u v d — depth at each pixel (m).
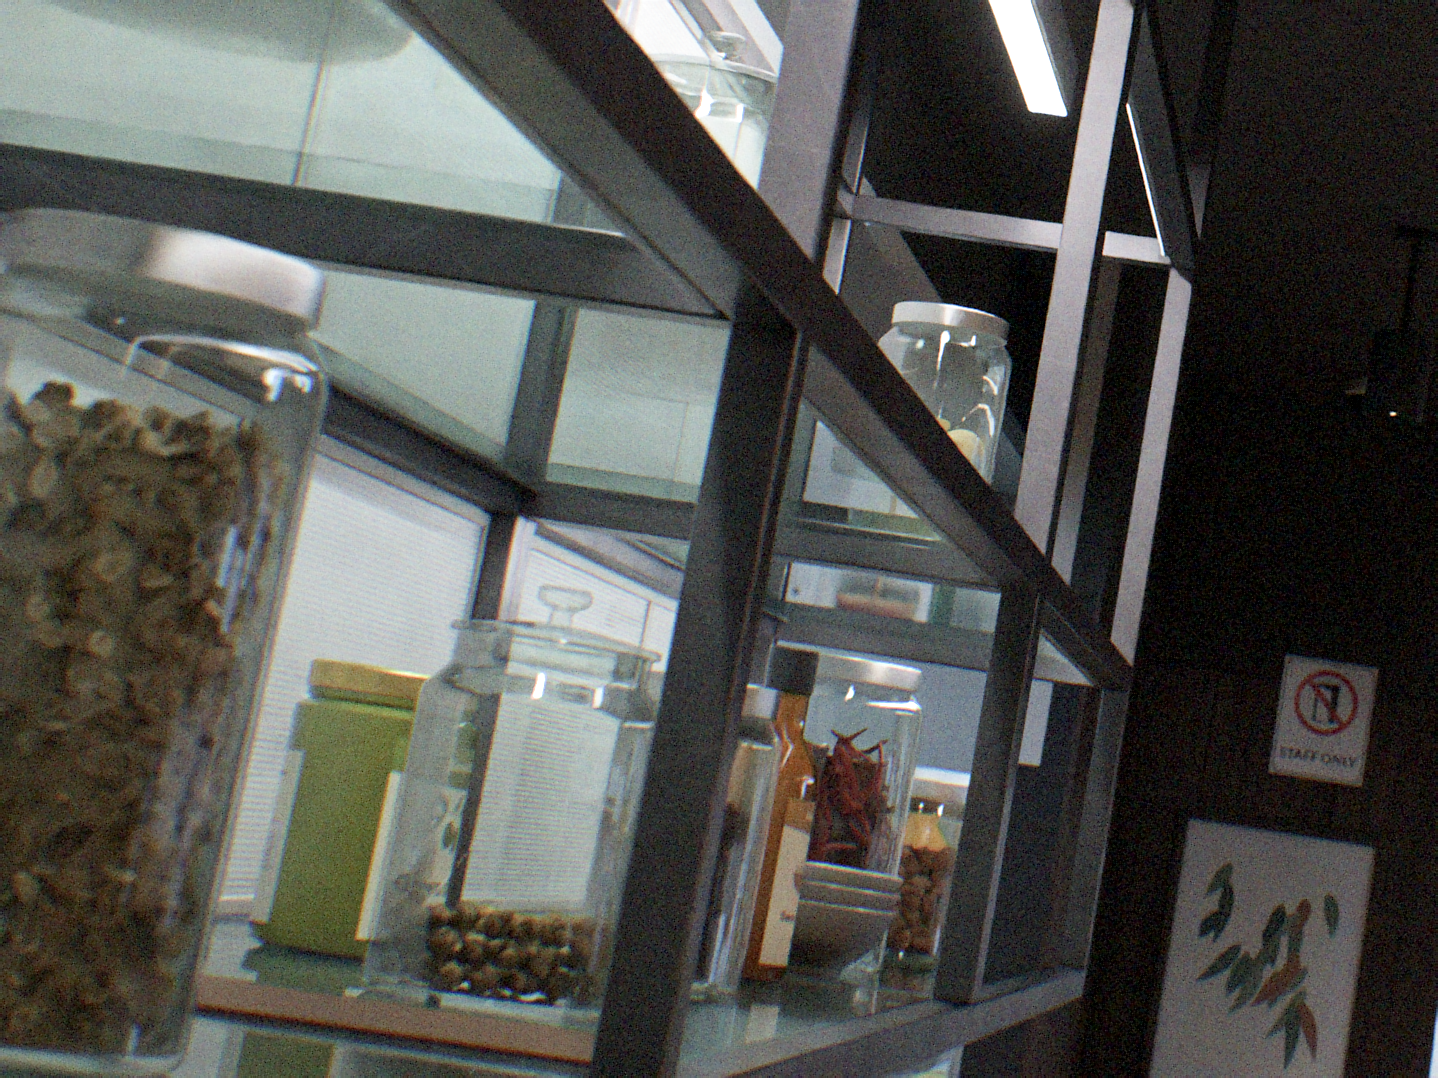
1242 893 6.973
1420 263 5.495
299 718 1.857
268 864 1.839
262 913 1.831
